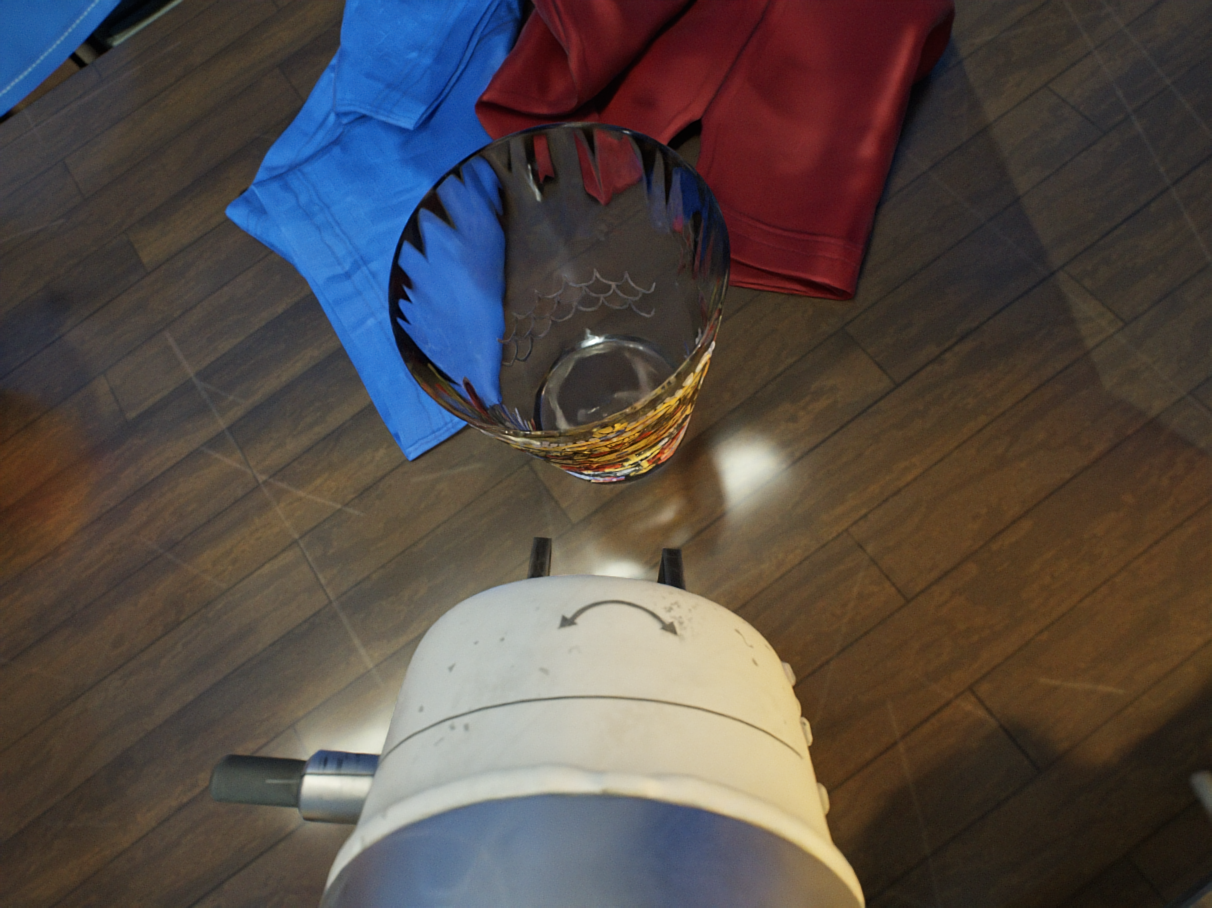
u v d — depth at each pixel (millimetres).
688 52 317
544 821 86
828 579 266
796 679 259
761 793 109
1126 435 264
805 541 271
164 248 356
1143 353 270
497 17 349
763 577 270
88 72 397
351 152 346
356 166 343
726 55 314
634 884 80
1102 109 299
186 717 290
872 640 258
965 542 262
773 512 276
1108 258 282
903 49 283
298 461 313
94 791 287
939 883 235
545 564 164
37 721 299
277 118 367
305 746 279
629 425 190
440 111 343
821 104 304
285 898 265
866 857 241
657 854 83
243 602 299
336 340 326
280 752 280
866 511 270
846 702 254
